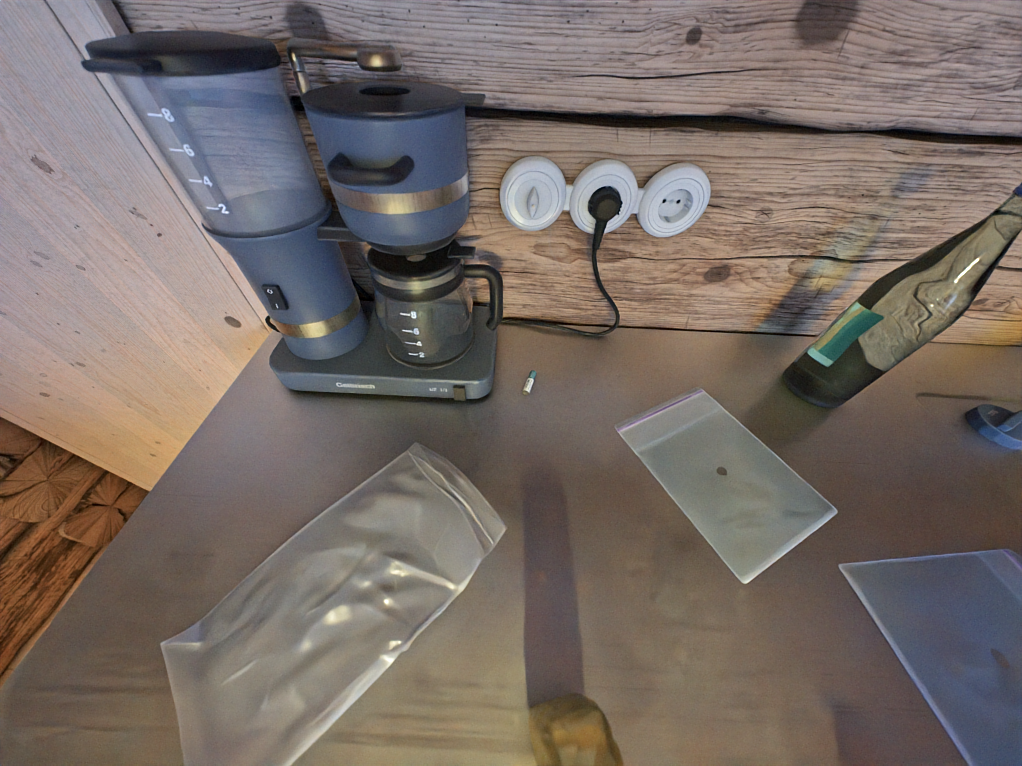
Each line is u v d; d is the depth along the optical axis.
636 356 0.546
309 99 0.260
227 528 0.355
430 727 0.262
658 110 0.364
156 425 0.885
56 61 0.337
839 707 0.277
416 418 0.454
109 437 0.947
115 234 0.477
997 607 0.327
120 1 0.322
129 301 0.569
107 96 0.357
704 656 0.296
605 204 0.402
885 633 0.309
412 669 0.285
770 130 0.386
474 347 0.483
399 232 0.307
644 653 0.296
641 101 0.359
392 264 0.374
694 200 0.412
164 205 0.443
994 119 0.359
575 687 0.280
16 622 0.953
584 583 0.331
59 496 1.026
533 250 0.499
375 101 0.255
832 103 0.356
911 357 0.564
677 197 0.426
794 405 0.488
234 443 0.421
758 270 0.502
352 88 0.282
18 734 0.254
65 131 0.383
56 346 0.663
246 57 0.252
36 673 0.276
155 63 0.225
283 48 0.340
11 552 0.932
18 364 0.711
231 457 0.408
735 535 0.365
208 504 0.370
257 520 0.361
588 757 0.187
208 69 0.239
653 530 0.366
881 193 0.420
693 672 0.289
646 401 0.485
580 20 0.317
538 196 0.410
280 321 0.413
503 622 0.308
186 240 0.479
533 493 0.389
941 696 0.283
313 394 0.475
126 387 0.759
